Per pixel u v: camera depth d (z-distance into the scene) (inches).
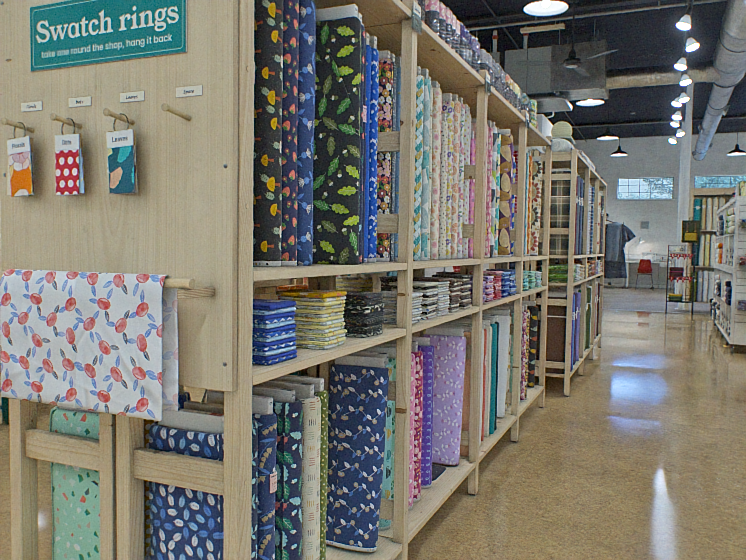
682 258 478.03
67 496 59.01
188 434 53.65
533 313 175.14
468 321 125.87
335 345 65.03
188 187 49.05
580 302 216.06
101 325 48.10
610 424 161.90
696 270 472.35
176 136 49.28
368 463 79.56
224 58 47.29
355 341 69.19
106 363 48.07
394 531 82.32
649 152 732.49
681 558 92.07
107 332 47.90
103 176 52.27
